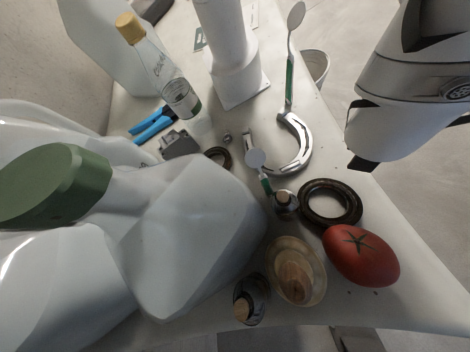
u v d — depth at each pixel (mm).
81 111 542
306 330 803
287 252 227
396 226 254
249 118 410
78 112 533
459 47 113
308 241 272
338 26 1426
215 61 391
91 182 98
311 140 322
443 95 120
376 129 154
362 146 168
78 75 580
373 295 236
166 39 670
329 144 323
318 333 791
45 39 541
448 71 119
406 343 733
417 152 940
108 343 313
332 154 314
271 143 363
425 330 223
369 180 283
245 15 563
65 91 526
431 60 120
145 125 507
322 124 344
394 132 148
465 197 837
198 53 580
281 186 318
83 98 564
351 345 701
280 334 822
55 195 89
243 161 367
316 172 309
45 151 104
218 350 872
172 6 736
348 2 1480
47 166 98
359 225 263
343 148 313
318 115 354
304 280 137
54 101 493
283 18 506
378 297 234
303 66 419
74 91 548
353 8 1442
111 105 614
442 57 117
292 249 235
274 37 489
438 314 222
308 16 1577
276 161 342
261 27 522
